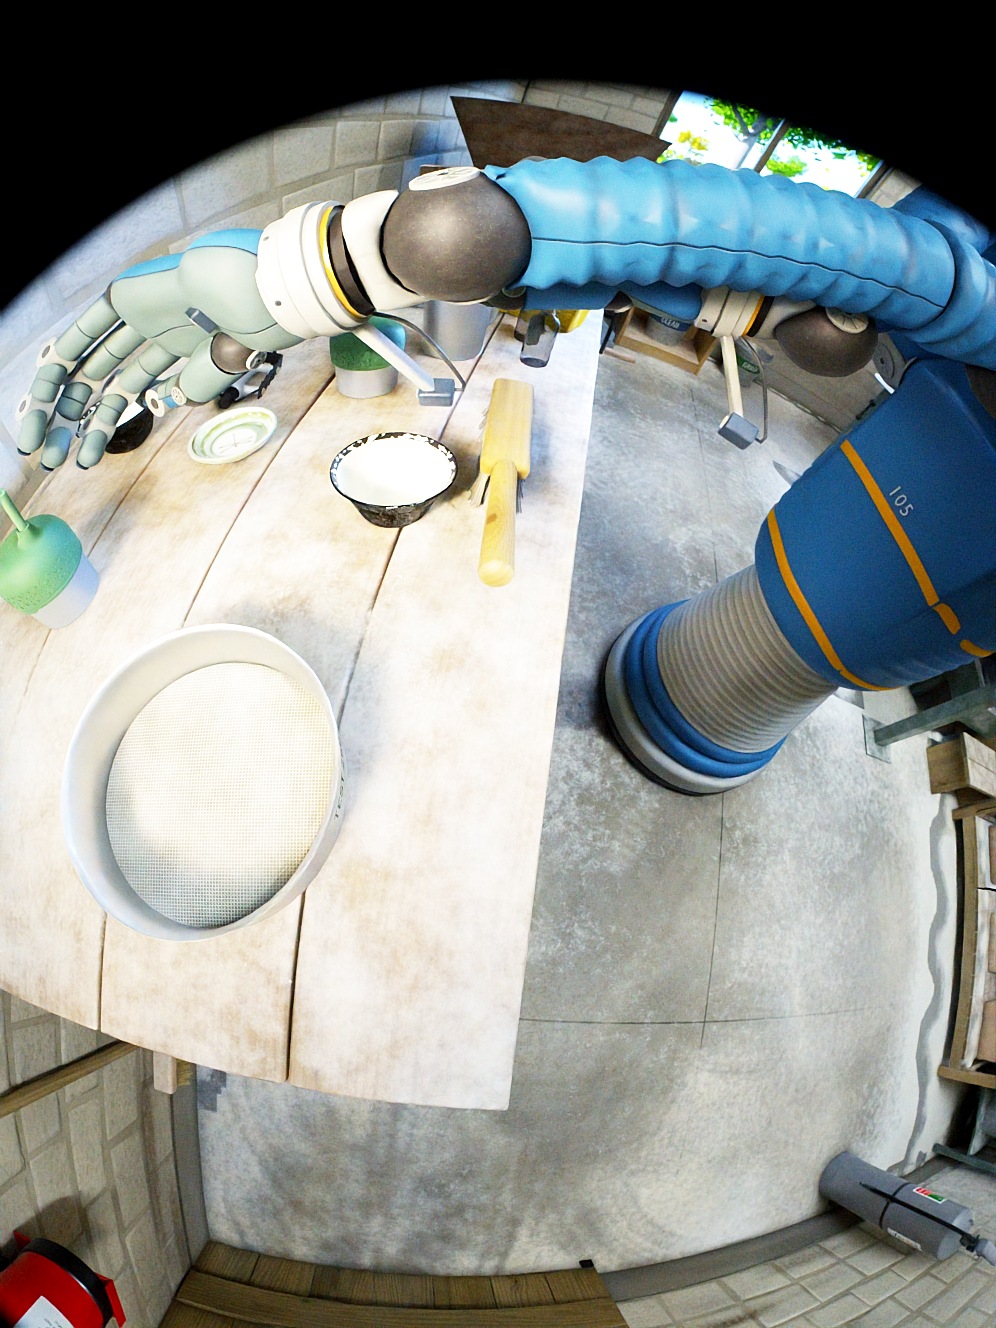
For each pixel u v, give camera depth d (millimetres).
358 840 300
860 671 680
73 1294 173
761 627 848
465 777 326
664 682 1106
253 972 267
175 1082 703
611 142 336
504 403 327
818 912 1417
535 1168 1059
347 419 356
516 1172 1045
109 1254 372
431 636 337
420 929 301
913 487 455
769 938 1349
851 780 1558
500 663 347
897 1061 1431
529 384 341
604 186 83
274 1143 906
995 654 1742
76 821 213
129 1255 429
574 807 1260
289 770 292
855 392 1957
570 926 1202
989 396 149
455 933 306
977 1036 1415
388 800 310
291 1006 276
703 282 138
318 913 285
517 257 125
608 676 1268
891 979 1473
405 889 303
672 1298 893
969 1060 1382
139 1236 484
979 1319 423
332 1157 938
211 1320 493
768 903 1368
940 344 127
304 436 341
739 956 1311
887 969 1474
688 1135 1176
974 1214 913
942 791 1645
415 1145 1000
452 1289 861
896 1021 1454
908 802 1648
